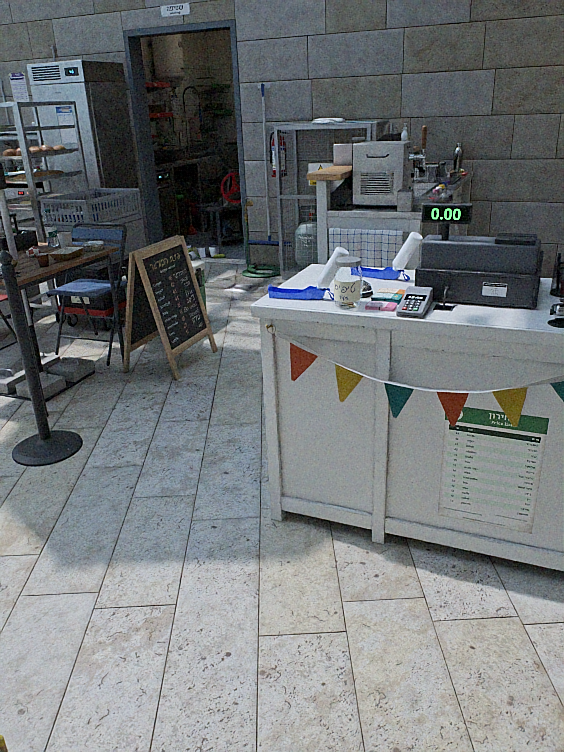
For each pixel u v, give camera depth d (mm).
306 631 1855
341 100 5252
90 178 5747
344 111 5278
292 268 5856
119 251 3856
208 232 7881
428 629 1844
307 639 1828
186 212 7983
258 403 3292
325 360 2025
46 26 6035
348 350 1979
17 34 6192
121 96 5859
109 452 2876
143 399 3391
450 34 4757
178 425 3097
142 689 1690
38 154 4257
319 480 2227
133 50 5858
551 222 4999
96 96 5546
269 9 5188
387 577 2053
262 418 3133
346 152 3723
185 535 2295
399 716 1587
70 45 6016
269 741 1538
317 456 2188
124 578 2095
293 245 5939
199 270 4452
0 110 6627
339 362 2008
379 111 5170
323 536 2260
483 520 2031
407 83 5005
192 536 2289
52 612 1964
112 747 1538
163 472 2700
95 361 3938
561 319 1709
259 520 2363
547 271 5154
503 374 1815
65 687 1705
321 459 2187
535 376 1781
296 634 1850
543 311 1838
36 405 2811
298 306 1974
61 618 1939
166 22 5566
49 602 2005
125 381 3627
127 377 3680
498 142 4920
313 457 2197
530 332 1700
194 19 5460
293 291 2084
